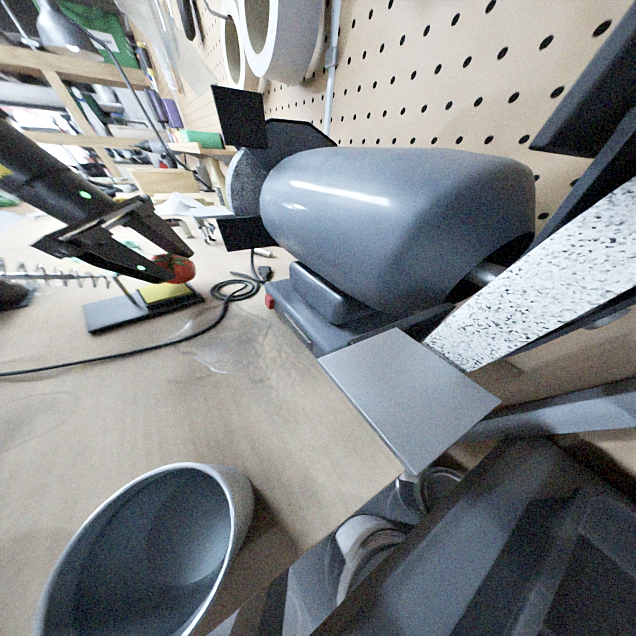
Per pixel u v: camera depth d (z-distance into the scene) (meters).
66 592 0.072
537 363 0.219
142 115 2.048
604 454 0.206
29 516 0.123
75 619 0.070
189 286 0.304
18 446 0.150
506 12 0.127
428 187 0.086
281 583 0.207
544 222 0.152
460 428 0.054
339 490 0.140
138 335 0.244
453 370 0.069
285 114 0.336
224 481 0.094
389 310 0.139
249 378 0.205
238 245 0.250
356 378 0.064
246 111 0.165
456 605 0.145
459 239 0.088
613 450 0.198
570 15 0.111
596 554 0.166
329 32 0.220
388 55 0.186
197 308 0.290
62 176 0.172
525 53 0.128
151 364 0.212
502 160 0.085
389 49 0.183
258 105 0.166
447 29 0.150
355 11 0.192
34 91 2.565
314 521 0.127
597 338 0.174
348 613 0.145
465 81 0.154
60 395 0.182
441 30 0.152
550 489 0.201
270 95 0.345
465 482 0.214
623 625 0.141
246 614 0.159
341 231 0.112
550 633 0.137
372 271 0.107
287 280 0.281
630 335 0.159
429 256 0.093
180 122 0.934
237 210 0.232
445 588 0.151
